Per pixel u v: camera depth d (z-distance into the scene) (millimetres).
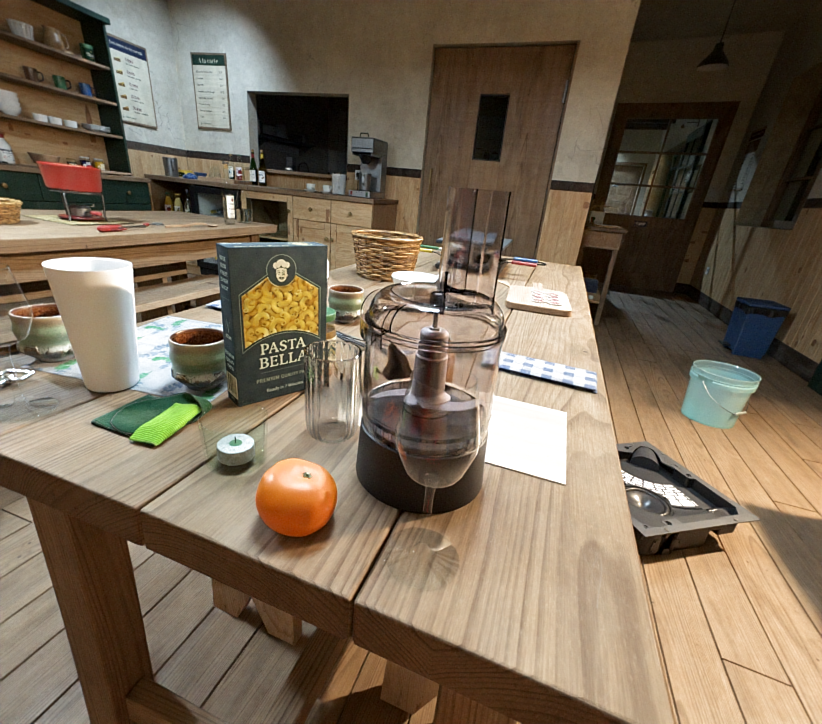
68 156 3784
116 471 414
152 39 4303
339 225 3848
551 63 3442
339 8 3824
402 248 1320
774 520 1688
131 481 403
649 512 1448
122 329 532
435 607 310
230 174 4579
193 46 4439
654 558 1440
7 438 448
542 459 499
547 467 484
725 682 1087
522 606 317
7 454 426
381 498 408
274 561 334
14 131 3427
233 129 4575
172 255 2114
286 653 1041
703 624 1229
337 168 7659
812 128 4597
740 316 3669
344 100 7233
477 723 429
